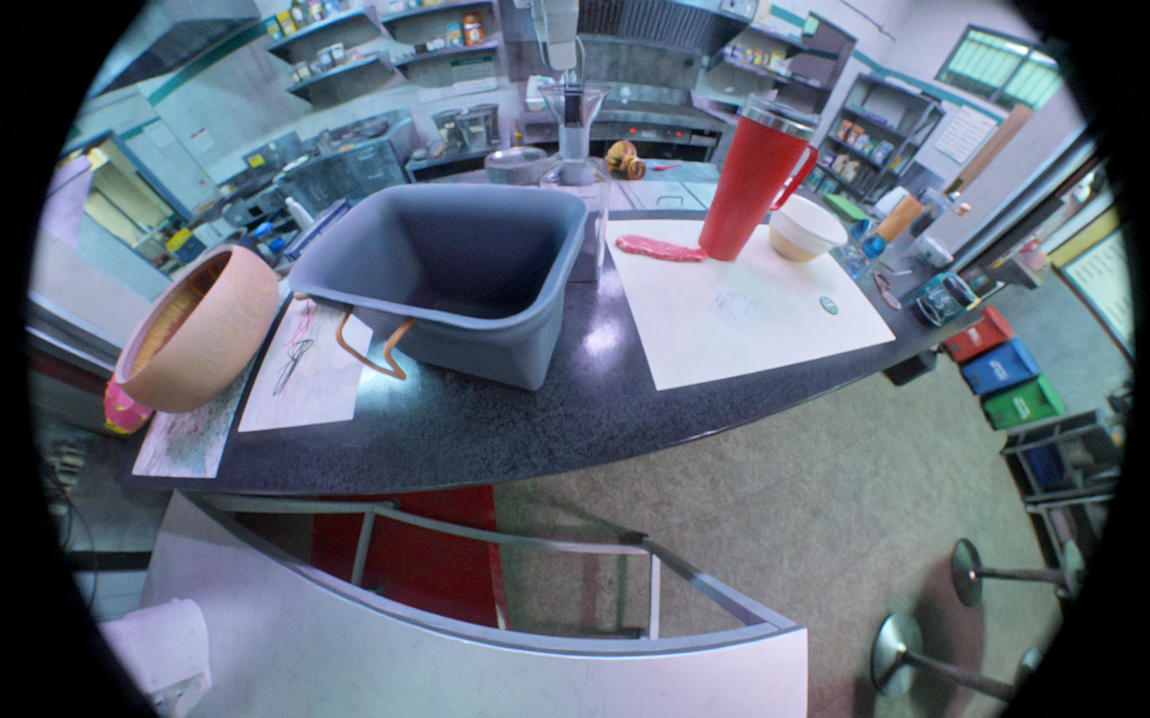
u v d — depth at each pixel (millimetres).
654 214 406
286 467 179
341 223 156
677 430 220
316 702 125
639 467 1131
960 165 1129
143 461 135
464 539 938
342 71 1179
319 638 172
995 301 1123
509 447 210
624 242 342
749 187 242
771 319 291
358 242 170
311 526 869
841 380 247
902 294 352
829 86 1794
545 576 882
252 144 1281
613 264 331
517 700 170
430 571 851
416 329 158
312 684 137
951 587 598
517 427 219
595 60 1647
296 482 174
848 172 2235
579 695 177
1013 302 961
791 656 180
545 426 220
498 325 102
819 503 993
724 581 852
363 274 181
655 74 1788
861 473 1050
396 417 217
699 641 222
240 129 1130
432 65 1425
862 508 949
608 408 230
